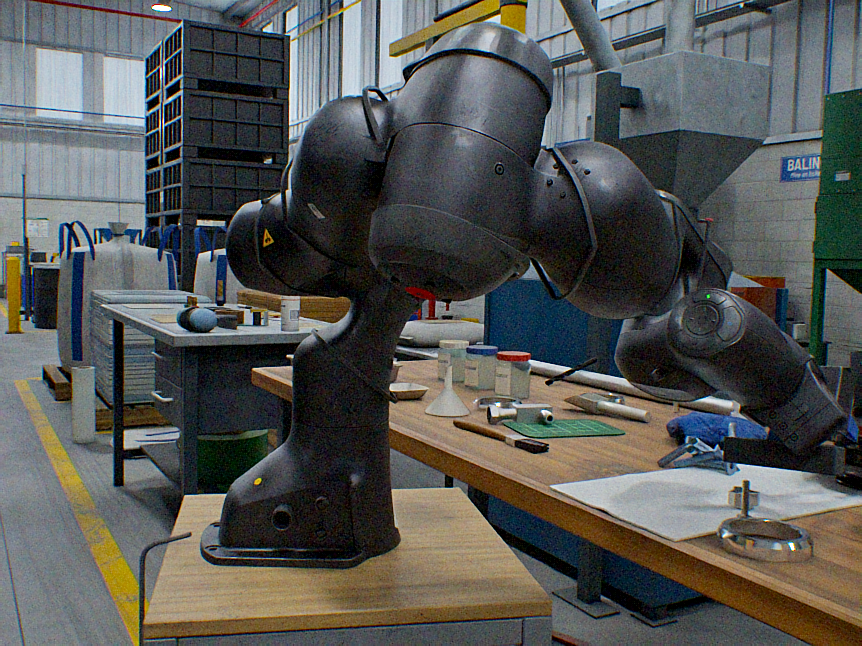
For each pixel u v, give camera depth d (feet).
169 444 14.175
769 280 25.961
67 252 22.213
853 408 23.232
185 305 13.610
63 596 9.544
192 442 9.708
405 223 1.958
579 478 3.701
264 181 31.618
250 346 10.107
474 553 3.104
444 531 3.342
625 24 33.981
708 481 3.661
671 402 5.603
